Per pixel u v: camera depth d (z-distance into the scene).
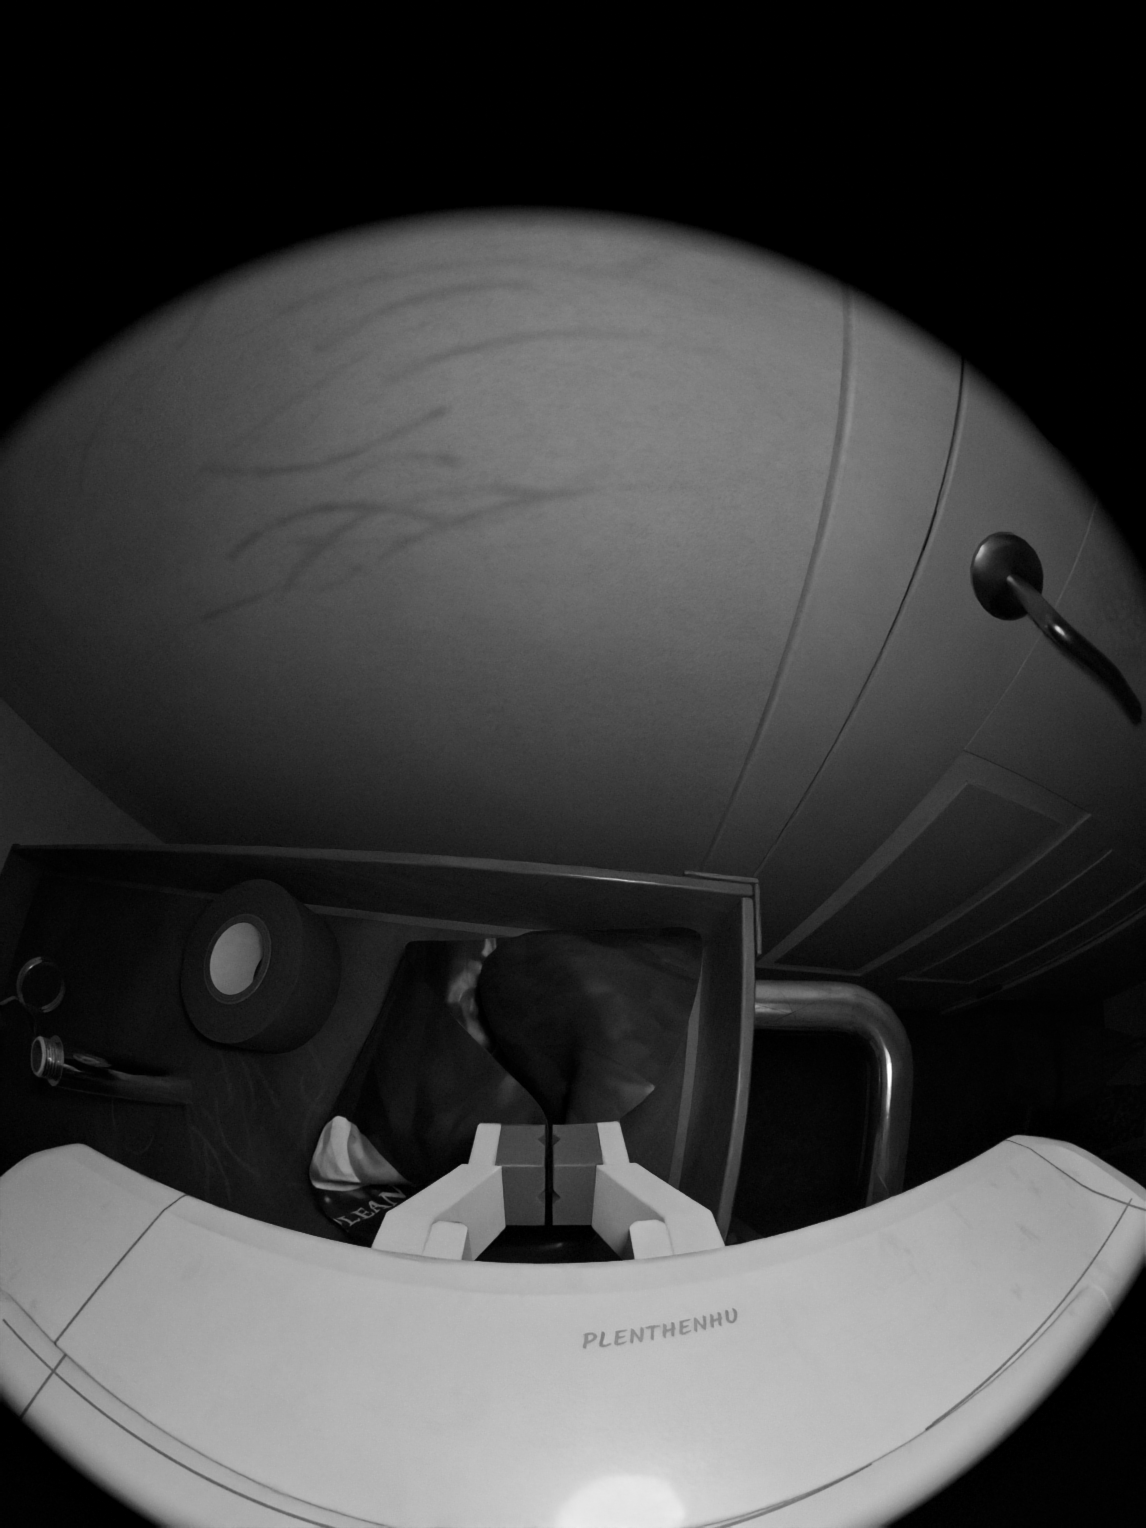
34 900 0.329
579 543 0.174
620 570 0.185
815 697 0.214
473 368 0.083
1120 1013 0.433
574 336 0.063
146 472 0.094
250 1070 0.220
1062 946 0.381
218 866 0.224
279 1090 0.214
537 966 0.146
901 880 0.386
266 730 0.343
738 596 0.181
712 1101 0.158
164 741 0.358
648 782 0.349
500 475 0.140
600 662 0.248
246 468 0.119
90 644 0.215
